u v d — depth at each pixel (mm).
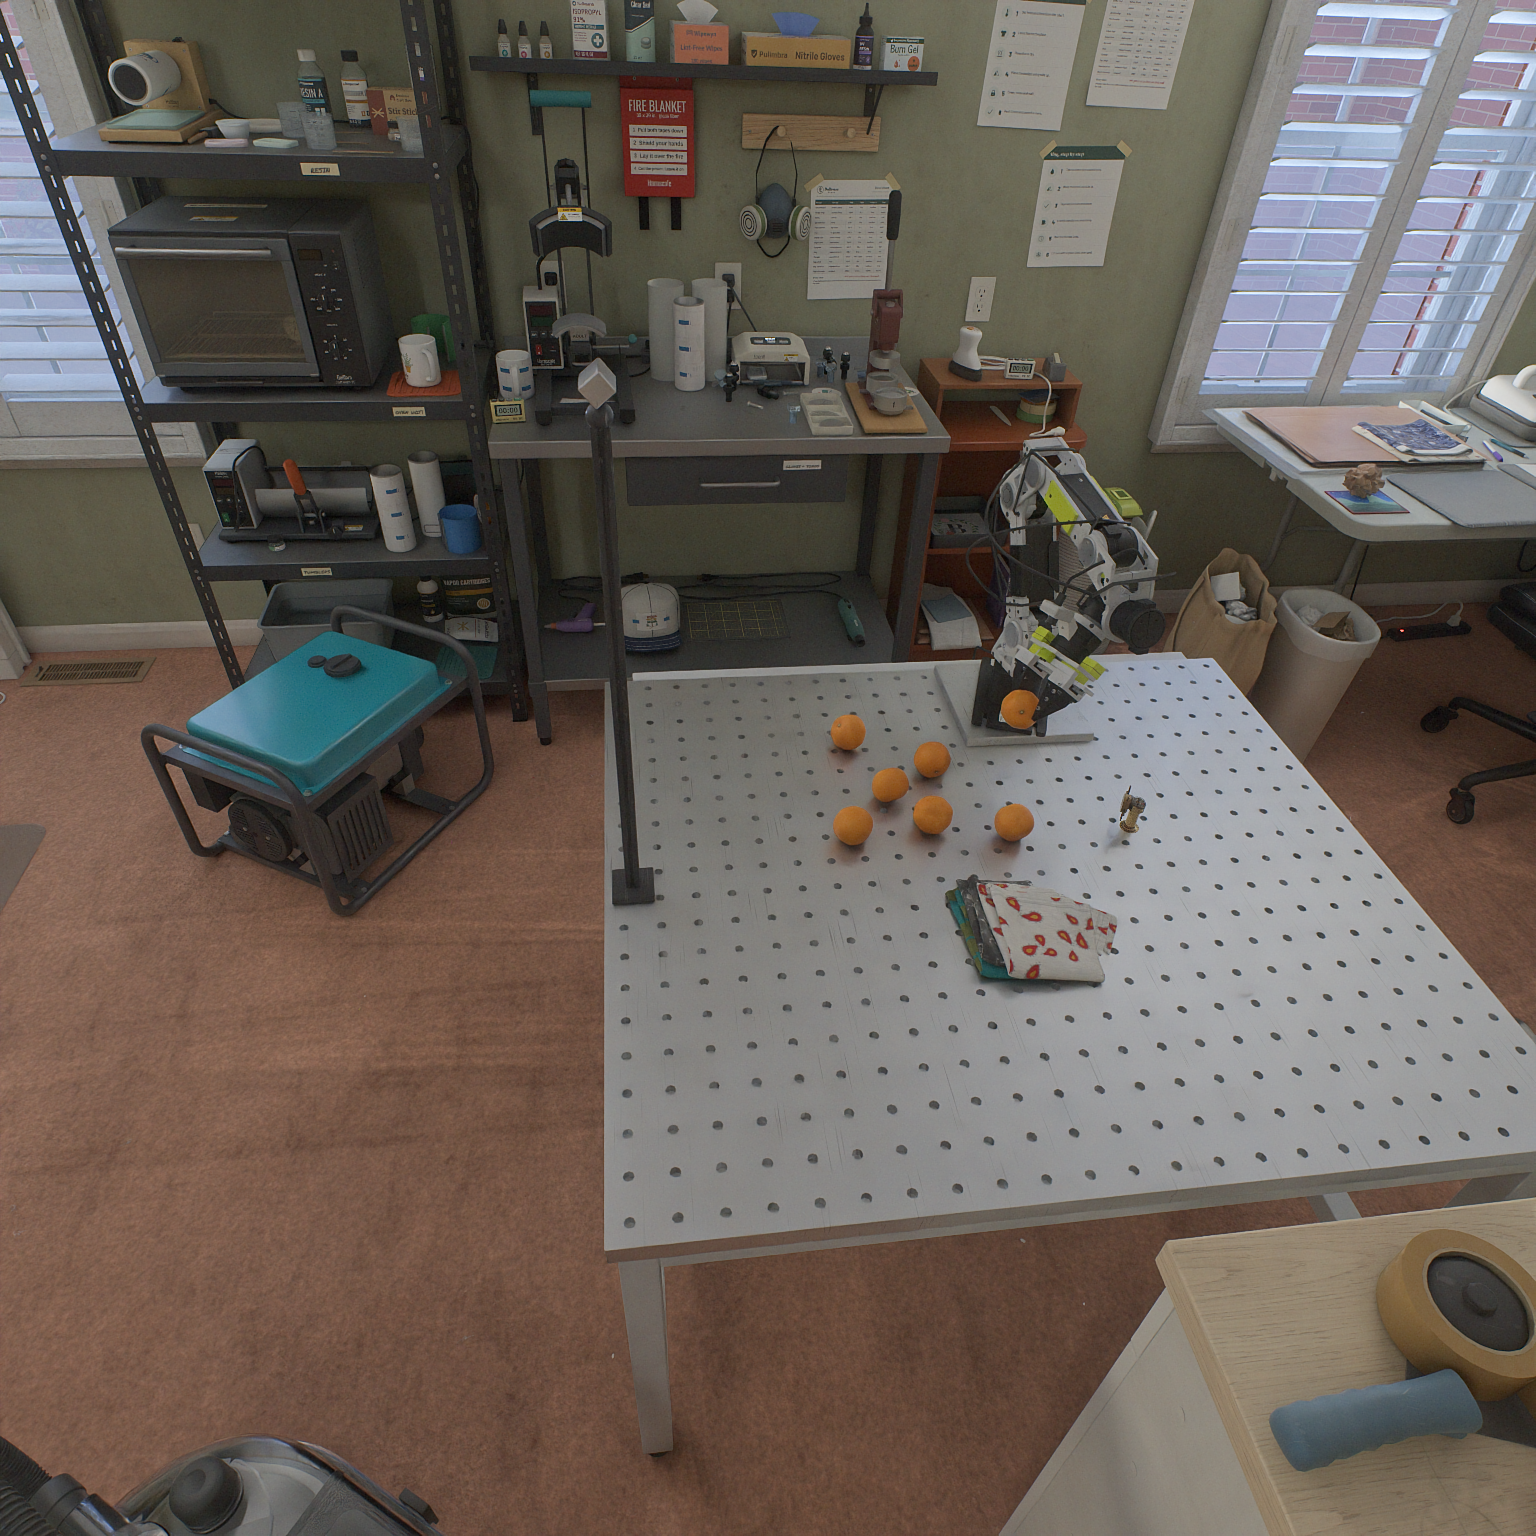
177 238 2047
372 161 1974
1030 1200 1095
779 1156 1123
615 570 1092
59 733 2760
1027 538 1621
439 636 2412
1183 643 2776
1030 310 2790
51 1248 1703
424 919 2297
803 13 2239
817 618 2962
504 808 2596
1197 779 1669
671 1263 1097
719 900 1418
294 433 2749
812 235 2596
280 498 2543
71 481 2755
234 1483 1145
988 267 2703
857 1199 1088
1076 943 1359
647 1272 1104
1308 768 2857
